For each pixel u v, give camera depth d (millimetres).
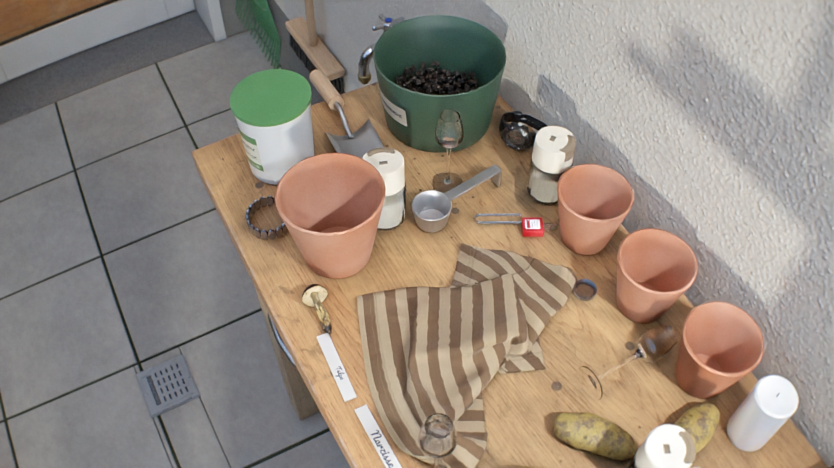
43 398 1823
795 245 790
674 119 907
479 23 1260
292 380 1637
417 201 1068
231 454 1738
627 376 916
